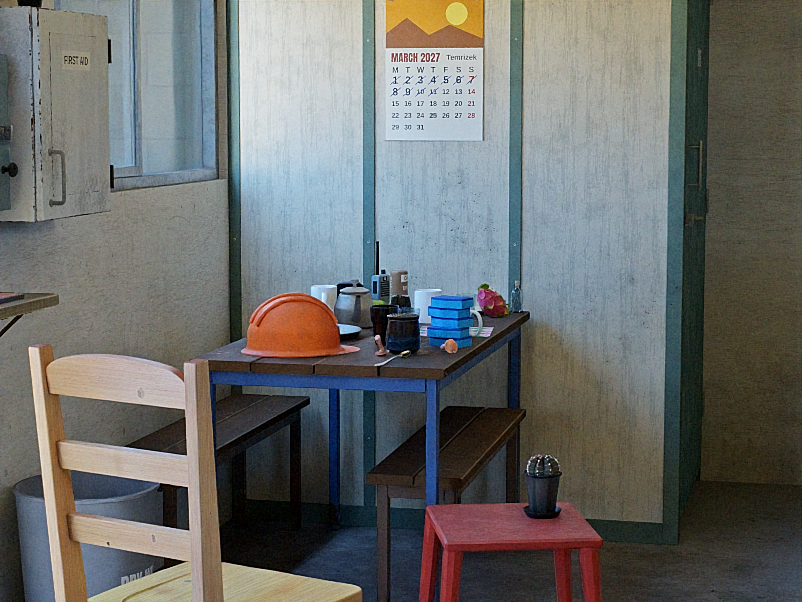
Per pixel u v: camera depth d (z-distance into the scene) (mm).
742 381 6415
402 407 5707
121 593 3441
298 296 4616
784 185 6303
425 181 5606
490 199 5561
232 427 5174
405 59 5576
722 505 6083
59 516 3260
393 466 4613
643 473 5534
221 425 5207
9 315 3787
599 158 5462
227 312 5795
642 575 5178
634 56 5401
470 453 4786
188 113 6937
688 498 6191
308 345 4546
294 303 4576
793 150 6282
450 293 5626
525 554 5419
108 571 4095
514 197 5535
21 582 4364
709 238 6389
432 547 4102
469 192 5575
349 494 5784
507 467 5462
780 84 6268
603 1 5406
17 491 4133
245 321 5809
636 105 5416
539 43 5469
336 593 3440
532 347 5579
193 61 5750
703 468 6485
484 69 5521
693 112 5688
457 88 5544
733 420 6438
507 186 5543
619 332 5505
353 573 5200
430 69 5559
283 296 4613
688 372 5775
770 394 6395
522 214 5541
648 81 5399
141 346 5081
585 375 5546
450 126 5563
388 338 4578
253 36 5696
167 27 6920
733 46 6294
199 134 5735
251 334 4579
